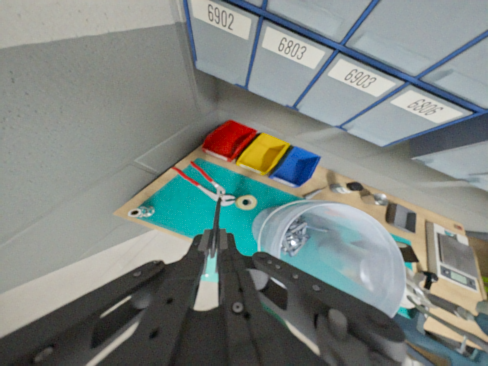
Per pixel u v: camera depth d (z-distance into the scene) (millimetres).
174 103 256
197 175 375
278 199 396
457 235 461
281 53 131
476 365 127
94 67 138
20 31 96
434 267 391
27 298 728
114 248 897
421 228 466
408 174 374
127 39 144
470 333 145
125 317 51
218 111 415
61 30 109
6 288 238
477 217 449
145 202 317
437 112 130
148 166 326
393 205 468
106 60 142
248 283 50
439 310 352
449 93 116
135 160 278
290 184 403
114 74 155
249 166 386
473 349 752
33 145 142
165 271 63
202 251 79
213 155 408
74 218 253
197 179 370
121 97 177
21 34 98
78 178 206
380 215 453
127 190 324
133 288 50
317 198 429
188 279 51
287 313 55
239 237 327
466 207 420
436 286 381
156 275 58
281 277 59
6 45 96
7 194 152
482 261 529
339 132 323
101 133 188
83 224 283
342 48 112
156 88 207
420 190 425
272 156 463
